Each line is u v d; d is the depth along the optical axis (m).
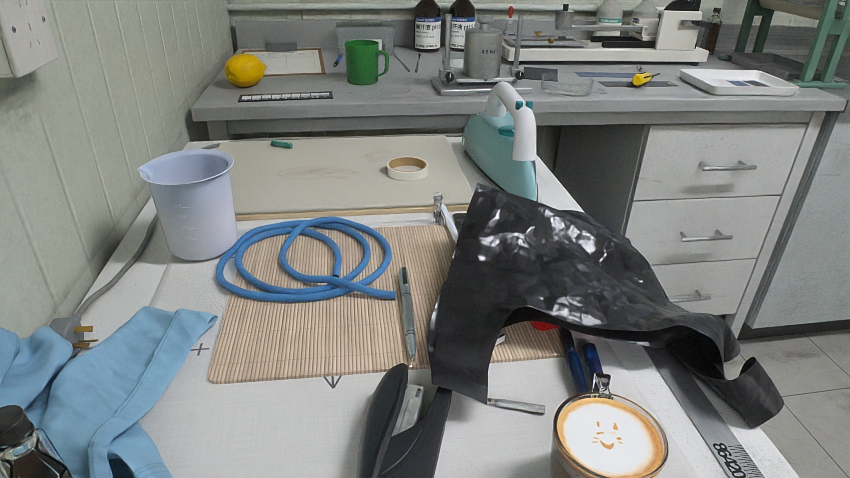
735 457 0.446
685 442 0.462
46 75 0.596
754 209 1.458
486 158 0.925
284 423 0.471
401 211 0.815
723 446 0.456
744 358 1.713
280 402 0.492
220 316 0.596
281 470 0.430
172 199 0.633
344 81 1.290
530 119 0.826
